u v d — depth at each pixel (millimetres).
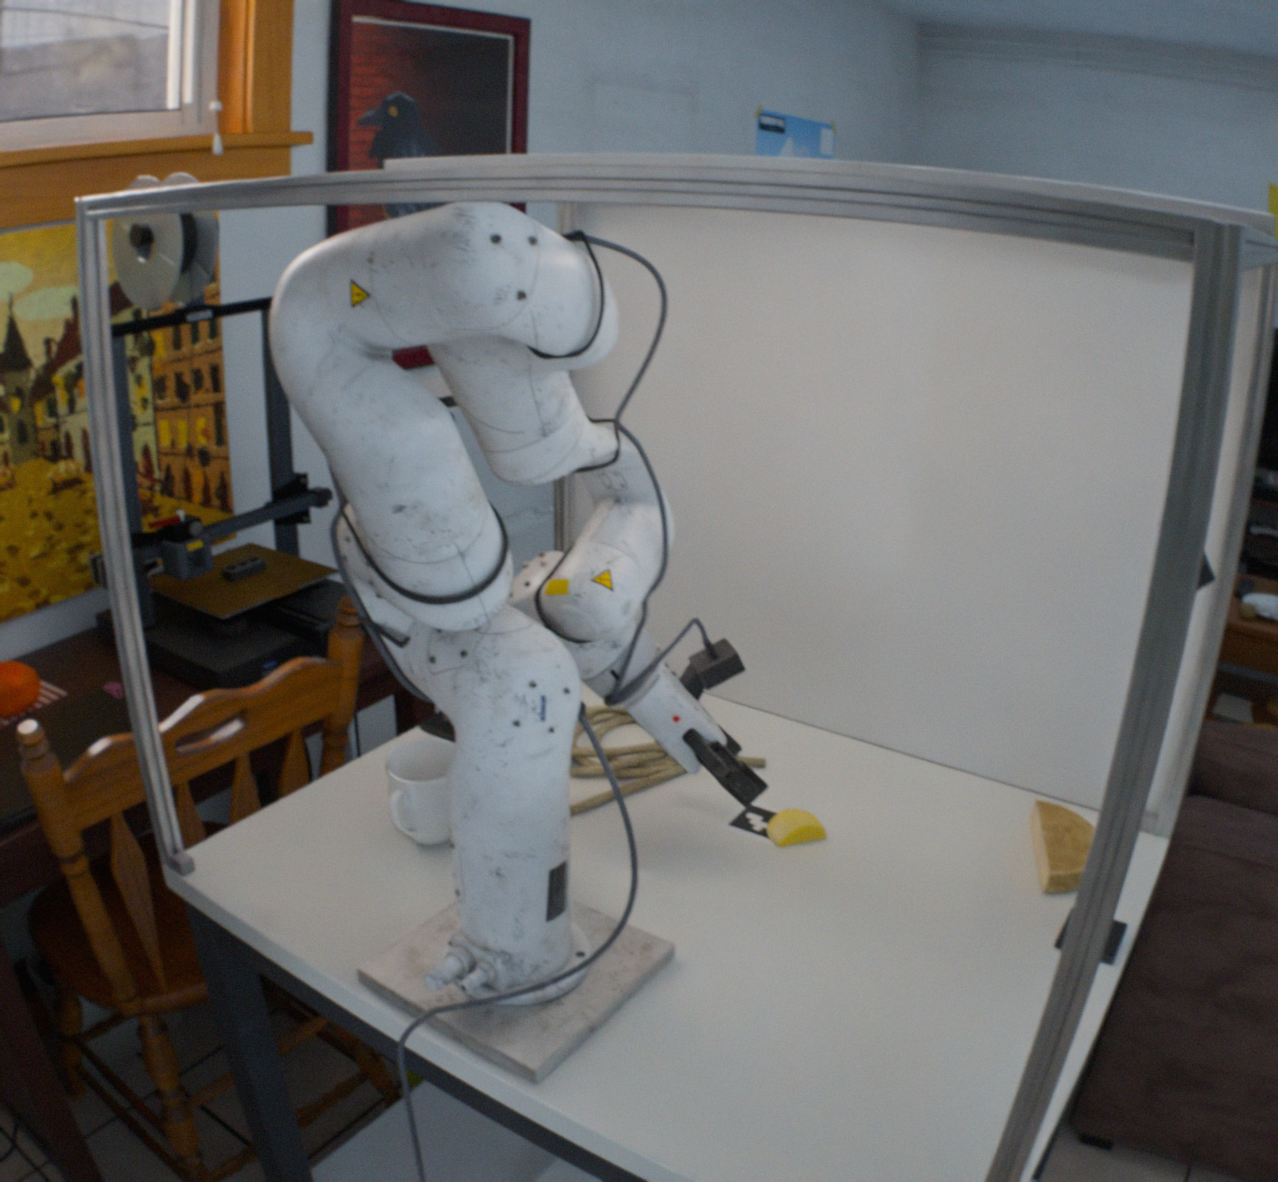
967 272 1085
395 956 908
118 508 890
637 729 1346
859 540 1254
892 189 438
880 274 1140
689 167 487
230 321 1845
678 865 1084
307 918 972
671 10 2719
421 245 622
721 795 1210
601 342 744
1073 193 719
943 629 1228
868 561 1255
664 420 1351
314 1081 1745
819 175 454
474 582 725
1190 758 1080
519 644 771
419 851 1087
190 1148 1344
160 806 995
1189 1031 1432
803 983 919
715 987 914
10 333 1452
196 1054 1768
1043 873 1045
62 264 1498
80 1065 1567
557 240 694
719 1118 770
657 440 1366
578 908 986
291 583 1634
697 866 1083
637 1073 814
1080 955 500
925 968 936
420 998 860
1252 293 925
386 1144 1360
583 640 964
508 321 651
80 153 1447
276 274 1905
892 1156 730
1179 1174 1533
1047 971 925
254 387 1932
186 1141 1340
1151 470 1040
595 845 1112
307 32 1786
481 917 848
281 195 644
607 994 878
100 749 1094
